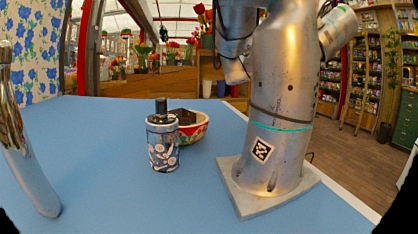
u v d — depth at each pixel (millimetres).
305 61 159
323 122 2060
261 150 196
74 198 124
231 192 198
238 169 237
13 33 263
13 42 281
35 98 544
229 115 691
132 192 198
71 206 101
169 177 262
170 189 225
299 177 177
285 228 95
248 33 338
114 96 1680
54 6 638
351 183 440
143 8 2750
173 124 275
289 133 171
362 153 696
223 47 435
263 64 198
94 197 151
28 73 471
